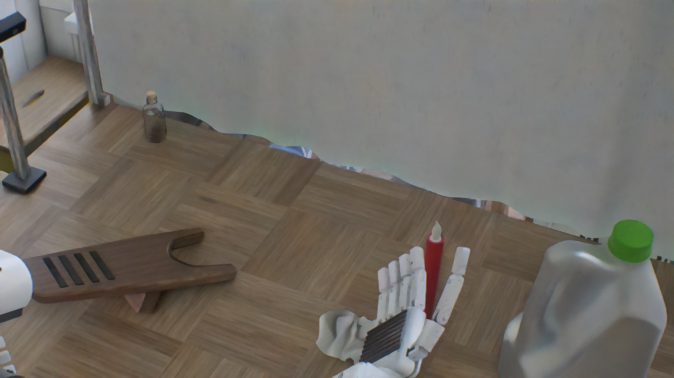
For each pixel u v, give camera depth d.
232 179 1.681
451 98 1.511
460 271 1.023
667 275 1.470
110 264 1.411
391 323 1.077
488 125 1.526
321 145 1.701
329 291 1.467
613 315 1.154
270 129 1.746
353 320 1.387
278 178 1.681
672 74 1.319
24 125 2.379
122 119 1.830
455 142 1.560
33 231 1.585
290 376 1.339
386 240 1.552
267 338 1.395
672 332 1.375
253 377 1.339
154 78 1.810
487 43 1.432
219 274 1.462
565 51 1.376
